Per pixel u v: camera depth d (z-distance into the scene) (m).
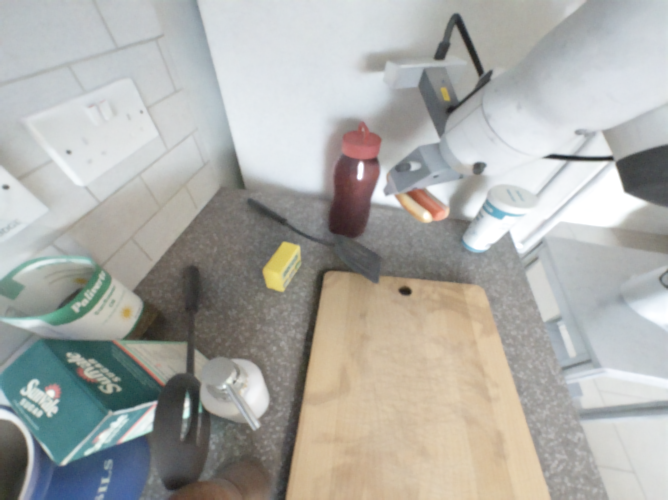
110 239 0.368
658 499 0.947
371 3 0.346
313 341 0.366
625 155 0.223
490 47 0.364
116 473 0.231
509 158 0.236
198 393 0.238
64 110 0.274
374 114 0.460
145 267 0.443
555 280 0.747
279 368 0.356
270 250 0.494
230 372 0.183
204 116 0.526
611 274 0.740
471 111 0.234
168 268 0.453
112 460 0.230
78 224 0.321
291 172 0.588
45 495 0.168
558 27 0.173
